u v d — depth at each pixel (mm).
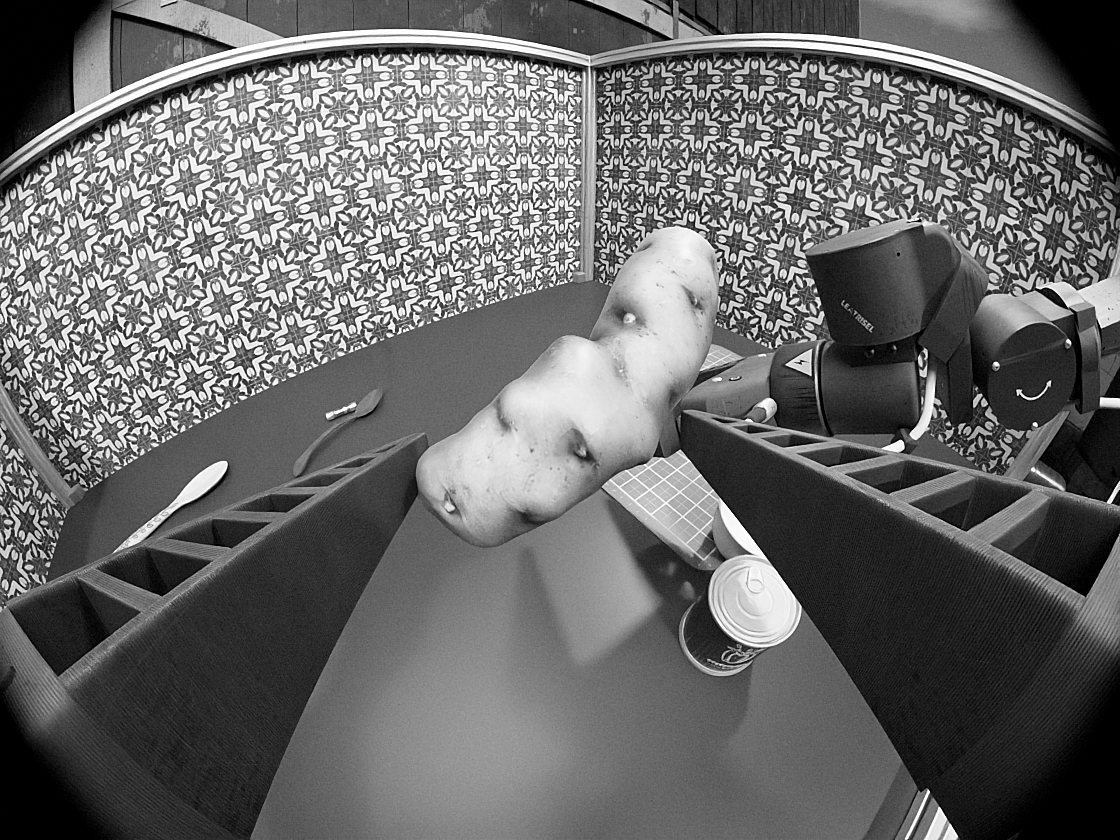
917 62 195
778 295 639
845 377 151
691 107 562
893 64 234
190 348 455
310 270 563
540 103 661
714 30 1339
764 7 1375
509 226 805
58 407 260
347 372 635
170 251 355
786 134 460
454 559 340
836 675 220
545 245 902
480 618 292
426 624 284
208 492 384
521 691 242
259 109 338
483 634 280
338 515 56
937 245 90
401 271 694
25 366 179
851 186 423
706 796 165
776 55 375
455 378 604
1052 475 691
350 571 57
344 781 164
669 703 229
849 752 162
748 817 144
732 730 204
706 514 375
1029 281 228
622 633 281
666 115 613
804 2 1540
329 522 53
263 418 524
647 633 279
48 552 203
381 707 220
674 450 214
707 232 698
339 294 628
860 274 115
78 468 319
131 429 405
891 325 116
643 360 93
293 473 418
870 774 139
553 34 917
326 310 625
